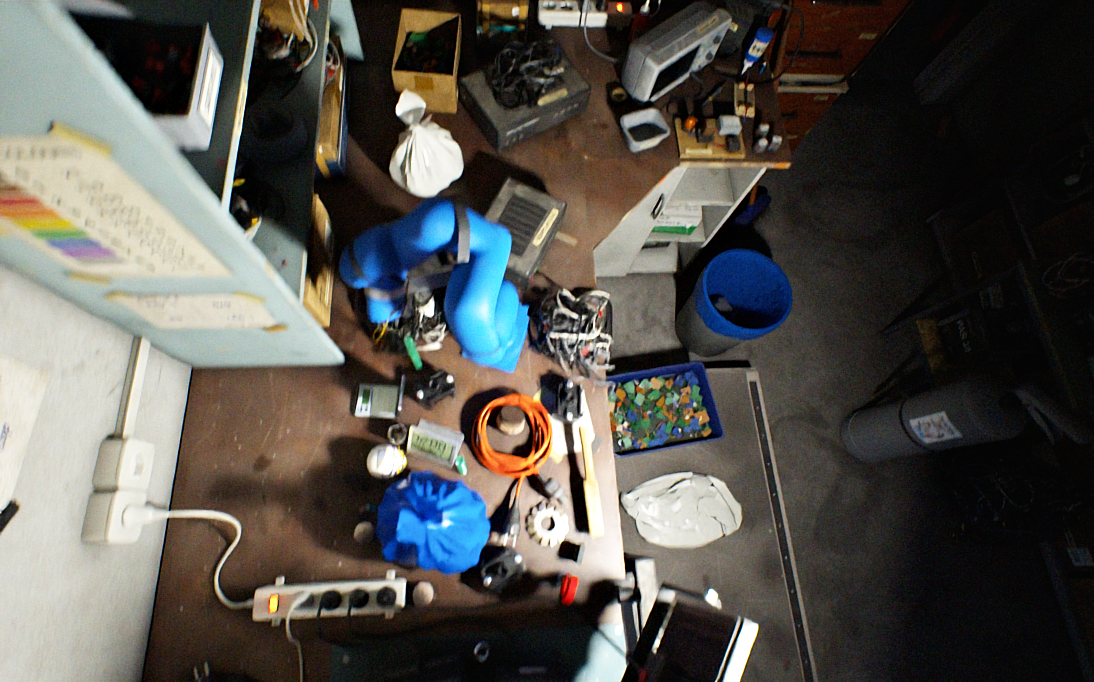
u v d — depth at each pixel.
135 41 0.695
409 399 1.228
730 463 1.952
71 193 0.591
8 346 0.745
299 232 0.993
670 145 1.520
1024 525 1.840
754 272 2.039
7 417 0.740
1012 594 2.036
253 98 1.076
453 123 1.490
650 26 1.665
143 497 0.966
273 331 1.007
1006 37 2.443
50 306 0.820
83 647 0.873
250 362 1.196
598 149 1.497
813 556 2.028
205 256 0.734
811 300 2.390
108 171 0.560
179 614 1.055
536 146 1.485
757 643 1.762
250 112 1.018
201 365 1.200
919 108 2.813
